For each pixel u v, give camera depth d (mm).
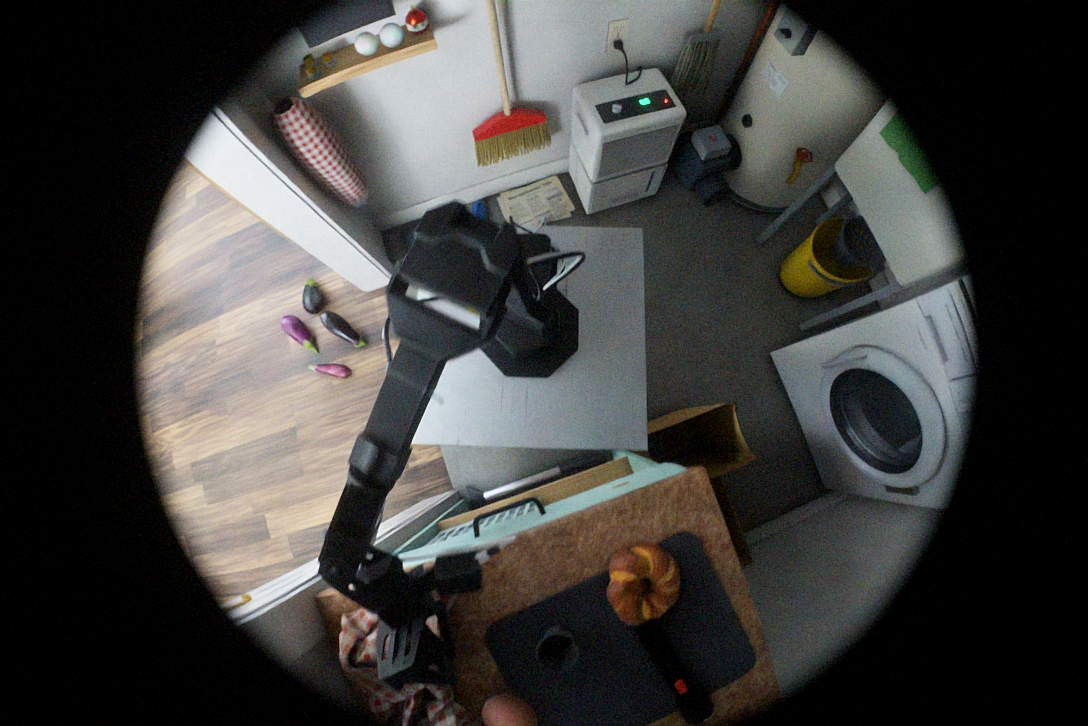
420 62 944
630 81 1150
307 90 781
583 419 716
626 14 986
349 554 326
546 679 473
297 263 1575
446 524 1024
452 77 1028
